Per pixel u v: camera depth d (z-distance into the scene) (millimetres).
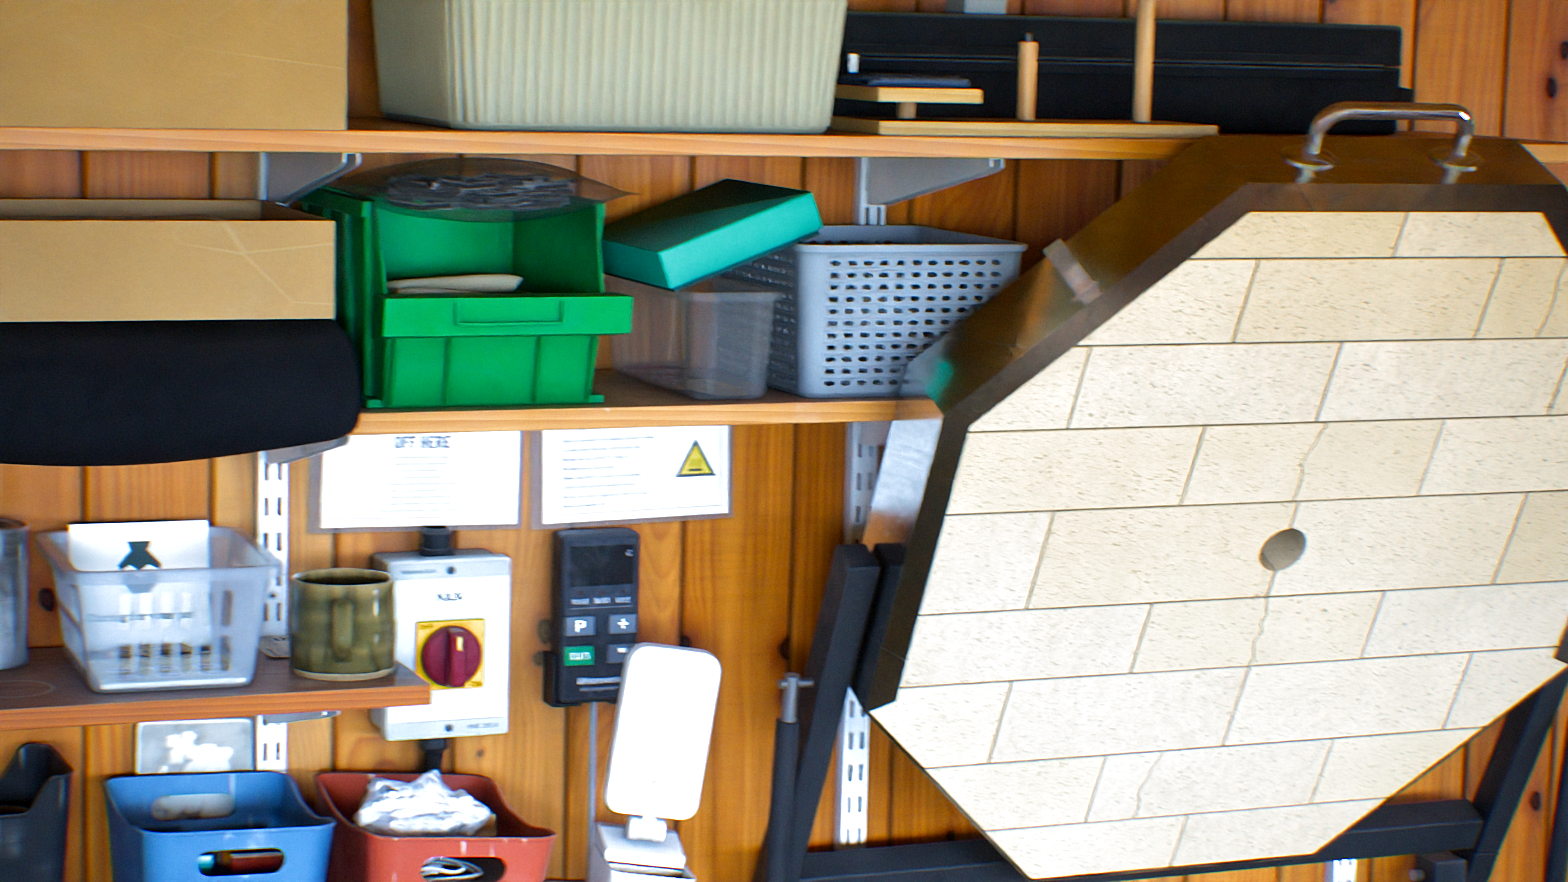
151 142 2441
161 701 2555
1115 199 3119
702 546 2994
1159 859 3068
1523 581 3019
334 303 2713
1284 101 3001
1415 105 2692
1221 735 2997
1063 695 2892
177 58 2442
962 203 3051
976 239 2877
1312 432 2811
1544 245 2778
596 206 2654
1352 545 2911
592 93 2590
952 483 2696
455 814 2713
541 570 2935
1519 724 3203
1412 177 2692
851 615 2786
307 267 2501
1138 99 2853
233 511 2813
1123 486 2769
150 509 2784
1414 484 2893
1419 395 2830
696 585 2998
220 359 2477
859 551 2779
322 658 2641
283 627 2829
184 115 2450
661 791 2796
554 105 2580
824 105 2678
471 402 2618
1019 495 2733
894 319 2750
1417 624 3003
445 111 2573
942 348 2699
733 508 3001
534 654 2943
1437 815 3251
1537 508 2968
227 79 2459
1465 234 2738
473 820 2744
